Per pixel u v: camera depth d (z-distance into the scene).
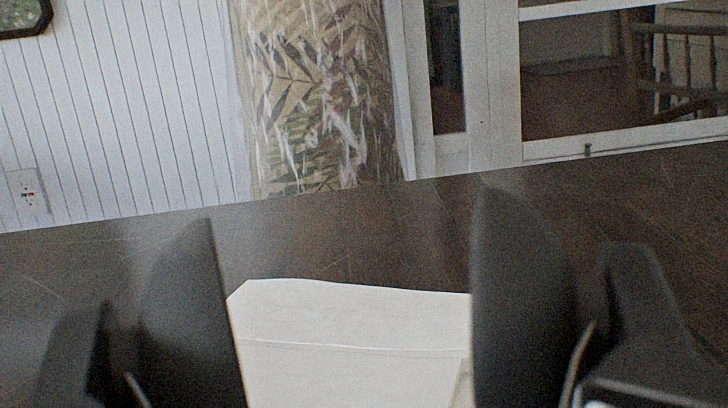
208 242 0.084
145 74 1.438
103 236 0.661
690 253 0.478
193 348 0.077
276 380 0.345
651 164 0.673
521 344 0.076
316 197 0.699
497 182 0.676
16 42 1.399
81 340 0.079
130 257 0.598
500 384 0.076
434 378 0.329
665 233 0.515
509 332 0.076
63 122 1.463
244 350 0.377
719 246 0.483
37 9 1.367
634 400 0.059
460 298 0.406
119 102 1.455
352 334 0.380
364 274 0.508
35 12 1.369
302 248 0.571
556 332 0.079
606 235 0.524
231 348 0.076
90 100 1.450
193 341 0.077
